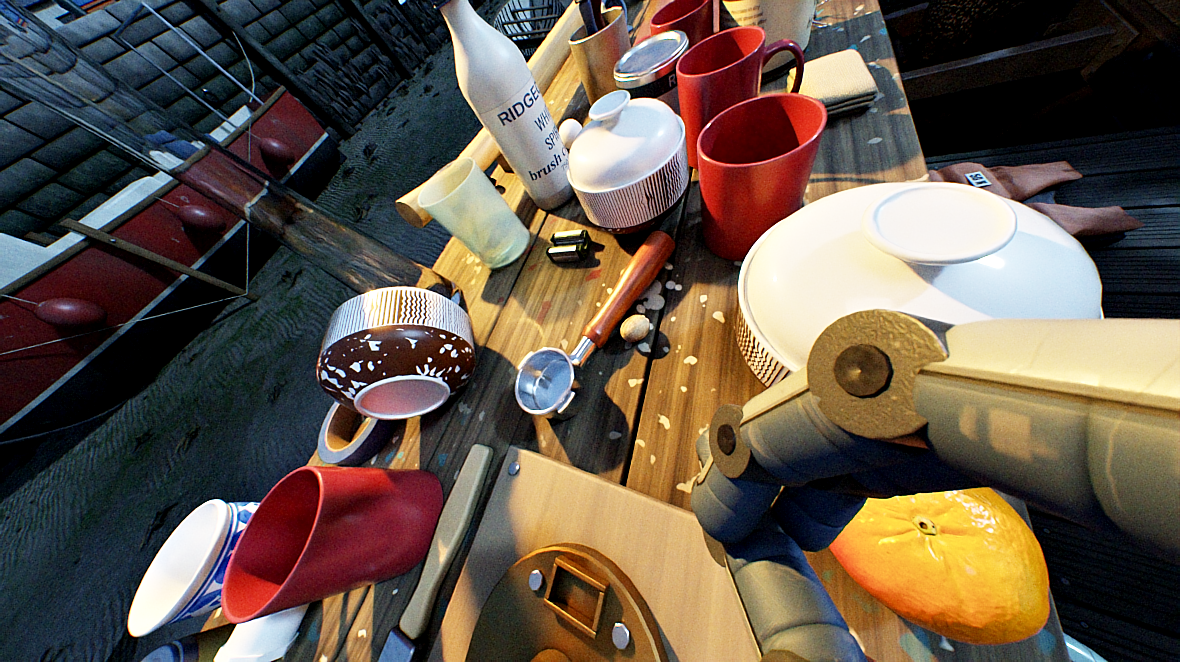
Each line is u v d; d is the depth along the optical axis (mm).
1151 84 964
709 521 67
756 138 231
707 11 336
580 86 608
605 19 459
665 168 241
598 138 248
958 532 106
